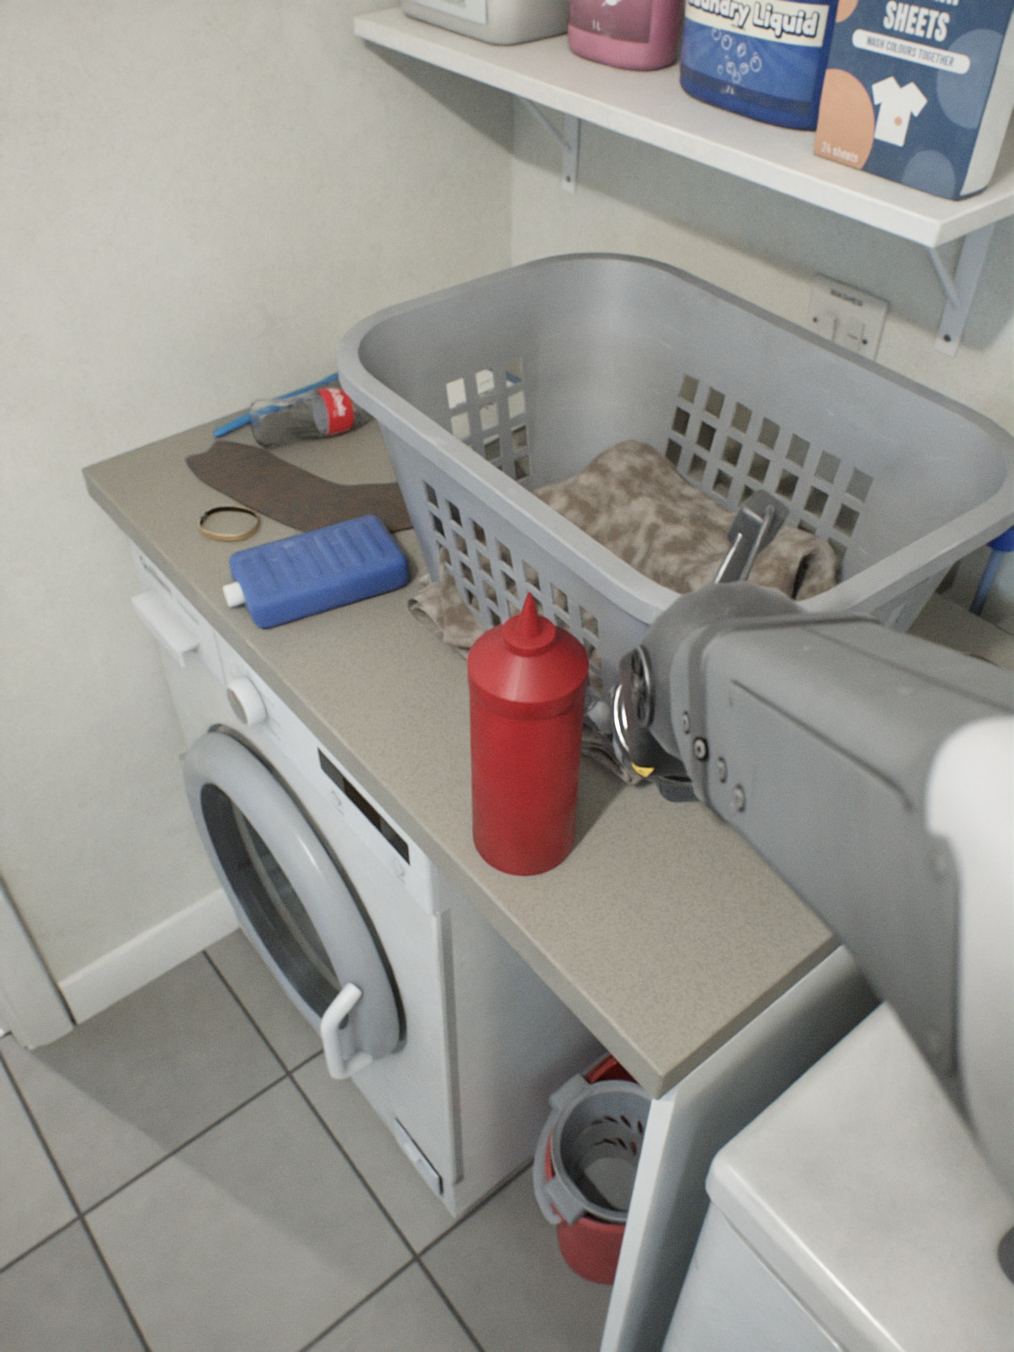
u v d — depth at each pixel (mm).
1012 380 980
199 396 1278
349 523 1091
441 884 987
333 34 1147
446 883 992
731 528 504
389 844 1006
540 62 1002
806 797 268
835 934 261
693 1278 863
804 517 983
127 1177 1555
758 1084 893
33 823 1468
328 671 987
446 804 874
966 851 184
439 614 997
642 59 968
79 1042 1705
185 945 1790
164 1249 1485
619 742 509
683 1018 738
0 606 1262
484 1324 1417
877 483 914
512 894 811
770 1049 854
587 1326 1415
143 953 1734
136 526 1151
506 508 767
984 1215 700
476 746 755
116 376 1200
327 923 1169
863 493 1167
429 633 1023
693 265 1217
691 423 1058
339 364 905
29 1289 1450
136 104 1062
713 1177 736
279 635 1023
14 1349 1399
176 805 1622
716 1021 736
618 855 836
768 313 968
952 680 265
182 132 1104
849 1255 684
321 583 1024
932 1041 198
